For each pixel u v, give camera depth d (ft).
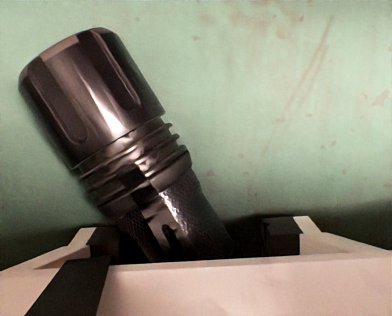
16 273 0.272
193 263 0.273
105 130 0.350
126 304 0.226
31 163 0.450
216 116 0.456
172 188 0.371
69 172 0.452
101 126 0.349
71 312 0.174
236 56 0.453
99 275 0.234
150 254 0.378
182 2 0.446
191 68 0.451
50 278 0.259
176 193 0.372
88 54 0.354
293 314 0.209
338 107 0.461
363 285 0.232
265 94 0.457
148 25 0.446
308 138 0.462
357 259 0.261
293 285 0.236
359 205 0.470
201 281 0.246
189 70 0.451
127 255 0.439
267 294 0.228
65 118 0.358
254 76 0.455
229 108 0.456
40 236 0.455
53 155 0.450
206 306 0.220
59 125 0.357
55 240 0.456
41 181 0.451
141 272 0.260
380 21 0.458
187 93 0.453
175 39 0.448
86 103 0.347
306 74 0.457
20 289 0.248
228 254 0.391
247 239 0.466
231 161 0.460
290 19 0.453
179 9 0.446
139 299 0.230
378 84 0.462
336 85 0.460
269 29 0.452
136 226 0.373
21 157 0.449
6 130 0.446
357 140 0.465
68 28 0.442
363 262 0.257
